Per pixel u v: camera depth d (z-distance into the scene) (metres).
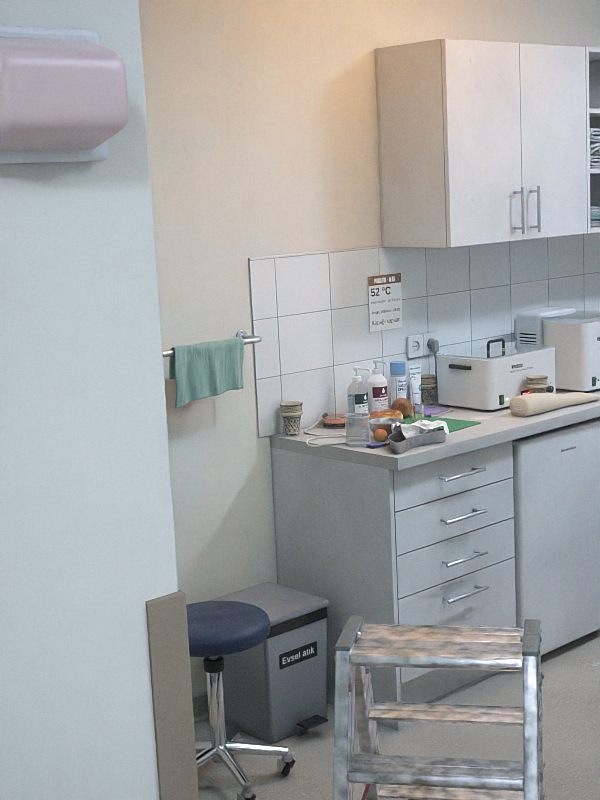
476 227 4.443
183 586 4.130
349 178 4.465
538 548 4.446
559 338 4.870
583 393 4.636
